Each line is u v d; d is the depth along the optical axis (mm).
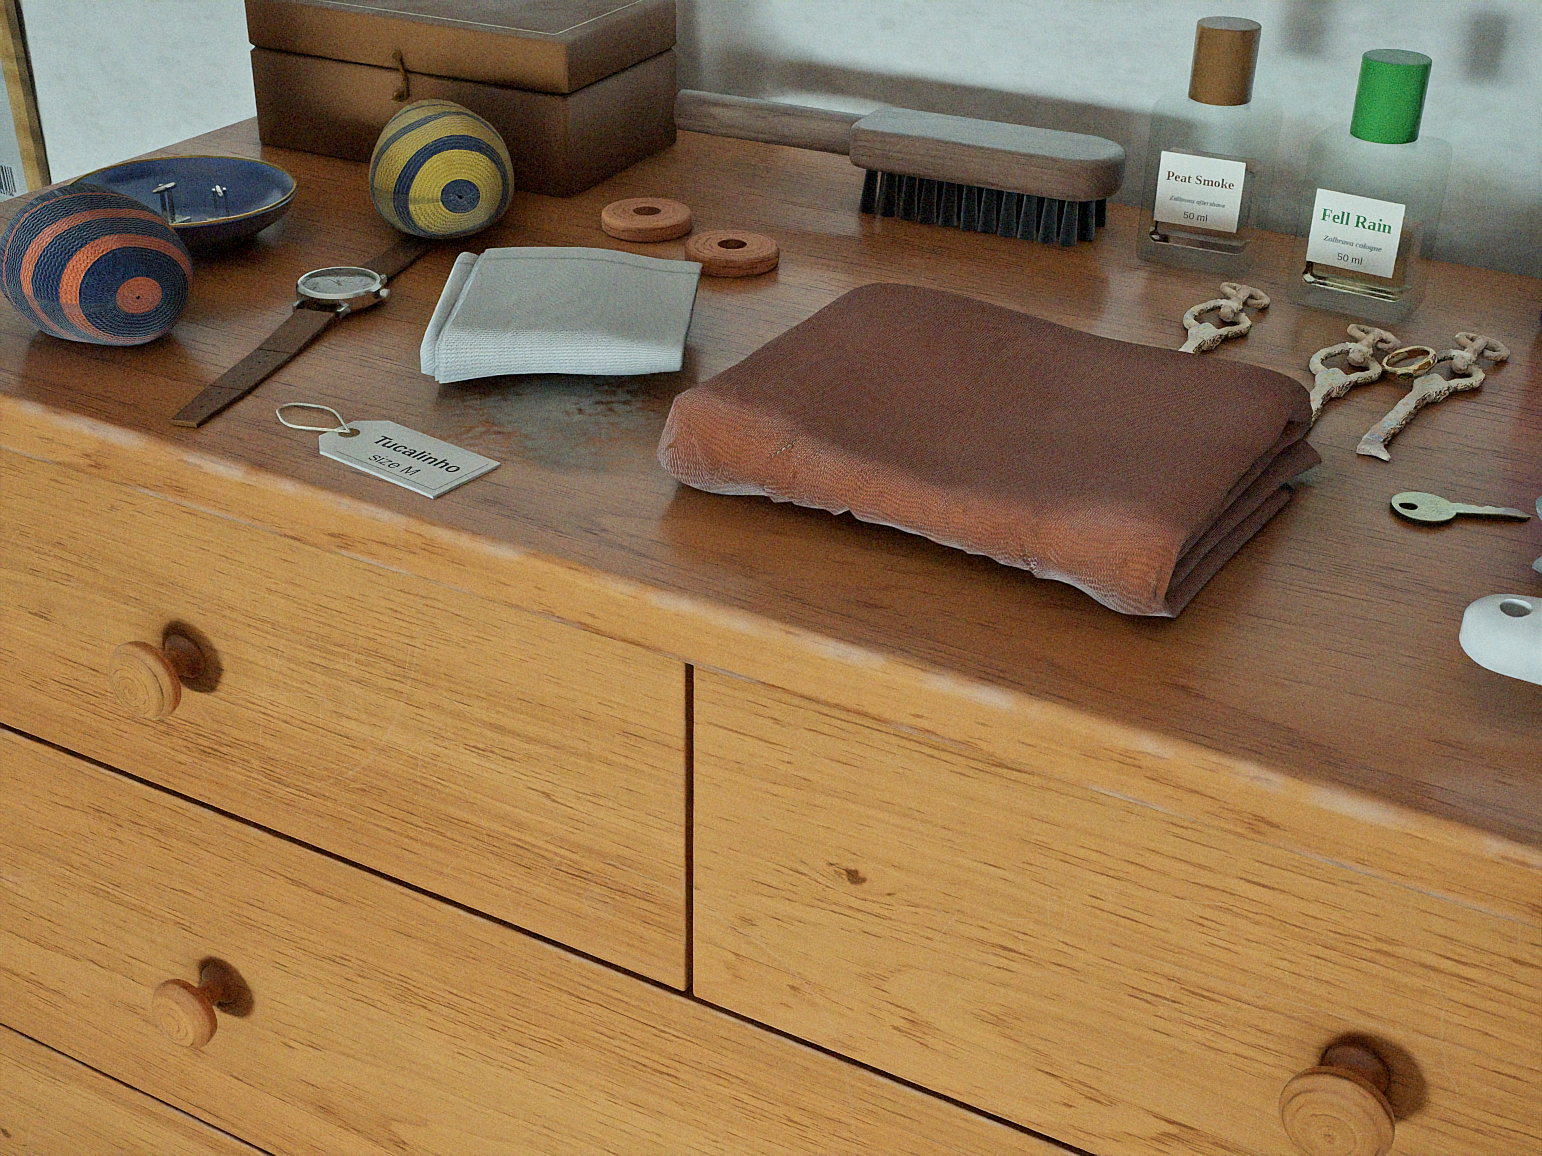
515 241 936
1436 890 541
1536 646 559
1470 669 606
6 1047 1016
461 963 797
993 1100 682
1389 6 925
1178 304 880
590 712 698
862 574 651
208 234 882
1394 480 724
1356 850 548
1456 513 696
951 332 749
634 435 744
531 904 760
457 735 739
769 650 623
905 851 653
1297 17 948
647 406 769
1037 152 932
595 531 674
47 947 953
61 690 854
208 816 840
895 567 656
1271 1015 607
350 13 1002
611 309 791
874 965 682
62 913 933
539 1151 826
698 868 705
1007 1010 661
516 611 695
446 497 695
